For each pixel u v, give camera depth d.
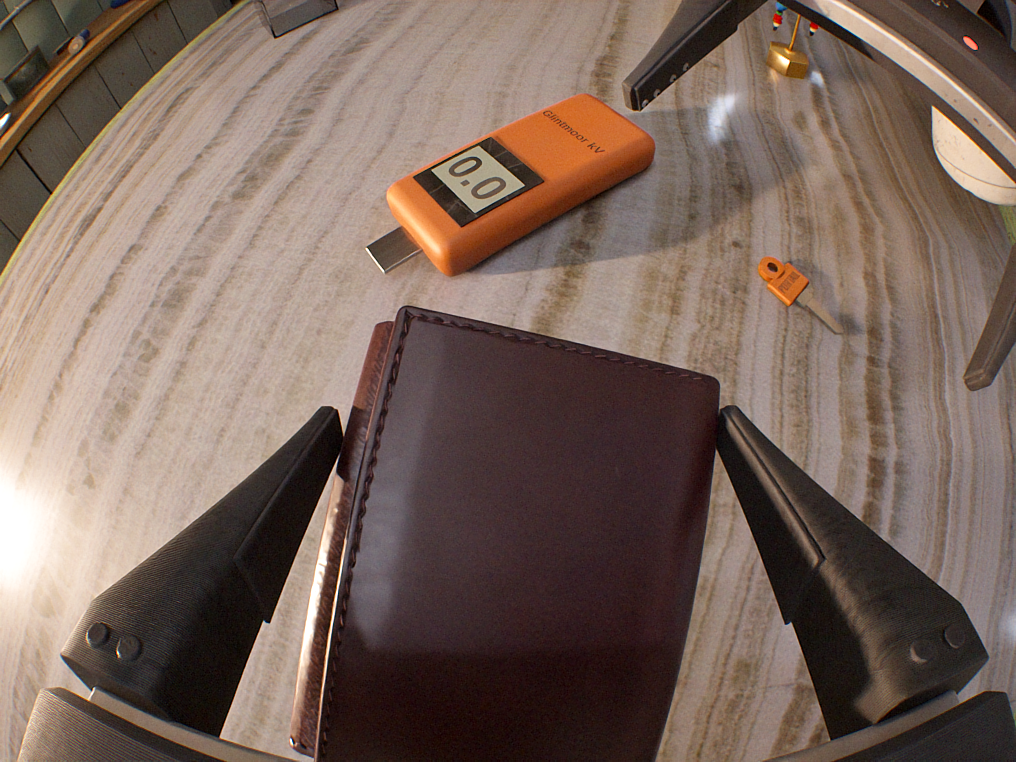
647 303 0.245
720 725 0.164
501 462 0.105
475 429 0.106
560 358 0.113
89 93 0.542
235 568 0.070
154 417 0.239
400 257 0.251
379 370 0.119
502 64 0.341
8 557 0.205
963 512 0.184
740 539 0.196
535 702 0.092
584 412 0.110
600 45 0.349
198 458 0.228
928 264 0.246
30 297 0.299
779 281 0.241
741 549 0.194
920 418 0.208
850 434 0.209
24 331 0.284
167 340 0.260
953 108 0.098
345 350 0.246
